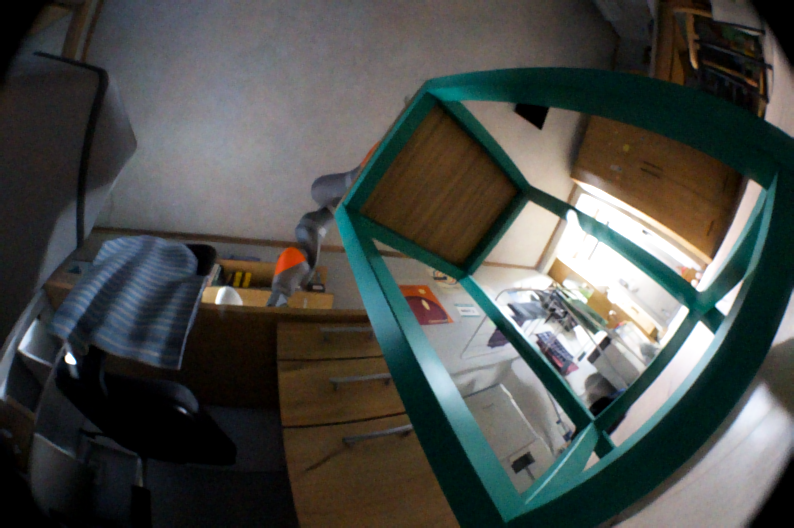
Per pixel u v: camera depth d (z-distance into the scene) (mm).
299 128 1681
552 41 1766
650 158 1642
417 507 318
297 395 470
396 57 1591
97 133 185
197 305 459
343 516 275
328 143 1829
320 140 1793
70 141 120
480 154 594
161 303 388
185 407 314
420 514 305
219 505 452
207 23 901
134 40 628
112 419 218
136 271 394
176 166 1411
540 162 2649
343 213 505
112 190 1176
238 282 1319
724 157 62
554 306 2532
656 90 96
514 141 2375
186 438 340
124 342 265
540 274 3648
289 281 933
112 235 1293
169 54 895
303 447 373
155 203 1459
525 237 3271
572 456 200
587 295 3046
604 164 2199
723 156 63
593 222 484
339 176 1034
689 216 1295
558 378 435
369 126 1863
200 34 930
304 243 1039
